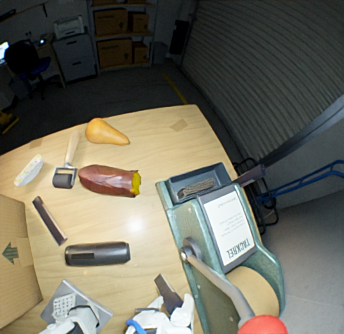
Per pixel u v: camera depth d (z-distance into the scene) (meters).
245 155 1.435
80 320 0.144
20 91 1.530
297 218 0.668
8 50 0.753
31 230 0.288
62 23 0.930
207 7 0.879
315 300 0.130
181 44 1.610
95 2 0.841
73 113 1.546
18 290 0.177
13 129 1.443
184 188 0.253
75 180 0.340
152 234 0.310
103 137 0.337
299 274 0.266
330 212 0.392
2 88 1.238
